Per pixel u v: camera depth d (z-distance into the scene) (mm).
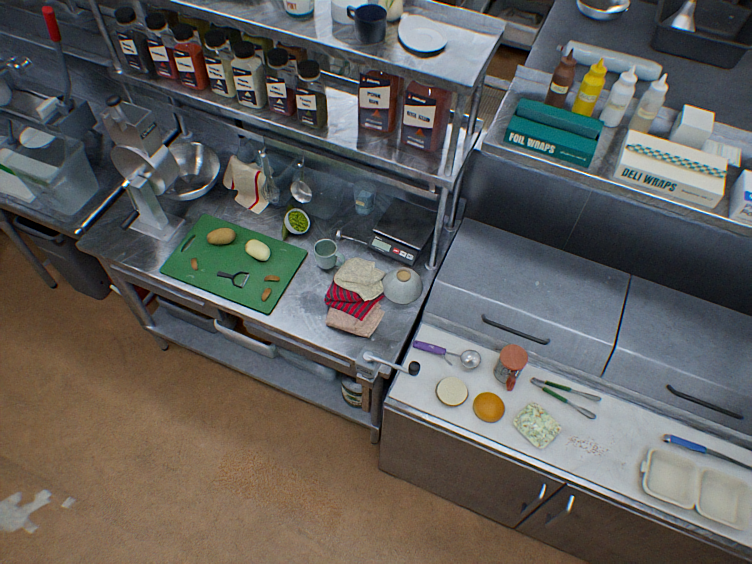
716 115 1688
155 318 2673
